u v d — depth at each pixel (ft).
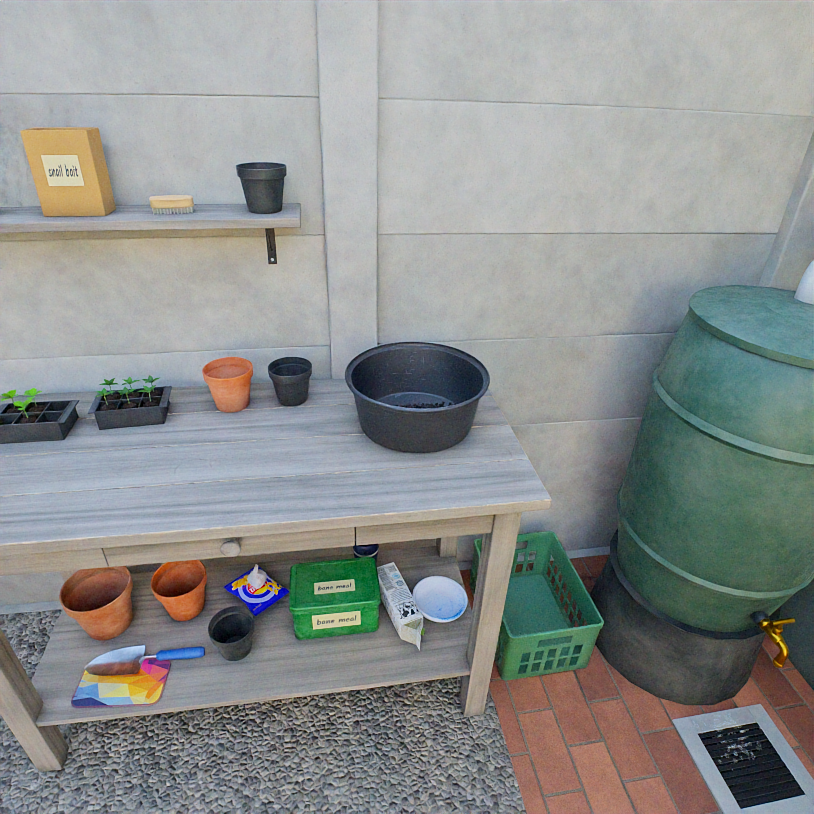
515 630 6.059
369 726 5.130
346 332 4.890
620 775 4.815
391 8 3.824
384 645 5.065
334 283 4.642
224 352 4.964
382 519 3.555
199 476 3.794
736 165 4.796
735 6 4.141
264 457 4.002
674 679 5.295
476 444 4.226
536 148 4.465
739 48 4.304
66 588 4.908
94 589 5.162
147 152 4.046
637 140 4.555
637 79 4.313
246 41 3.789
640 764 4.892
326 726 5.116
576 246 4.967
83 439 4.116
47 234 4.222
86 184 3.742
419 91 4.125
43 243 4.251
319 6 3.632
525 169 4.539
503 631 5.391
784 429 3.795
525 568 6.656
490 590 4.299
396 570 5.494
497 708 5.314
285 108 4.043
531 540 6.413
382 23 3.862
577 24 4.050
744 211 5.036
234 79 3.896
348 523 3.527
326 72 3.838
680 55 4.267
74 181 3.720
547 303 5.219
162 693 4.592
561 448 6.175
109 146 3.985
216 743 4.945
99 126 3.909
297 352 5.078
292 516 3.488
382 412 3.910
